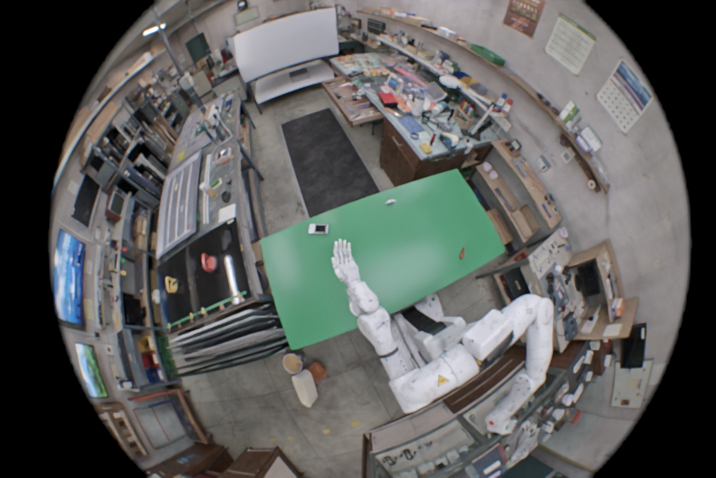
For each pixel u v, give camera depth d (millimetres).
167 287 822
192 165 1252
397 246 1131
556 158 941
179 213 1092
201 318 859
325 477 1027
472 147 1351
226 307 895
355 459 1158
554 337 893
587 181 742
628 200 421
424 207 1216
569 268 1002
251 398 1337
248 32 1178
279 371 1469
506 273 1416
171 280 888
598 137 488
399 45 1586
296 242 1127
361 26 2089
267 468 746
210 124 1057
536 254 1042
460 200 1243
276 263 1083
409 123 1363
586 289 853
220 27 2323
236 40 1193
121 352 548
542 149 1031
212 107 1058
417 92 1490
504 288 1425
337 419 1334
